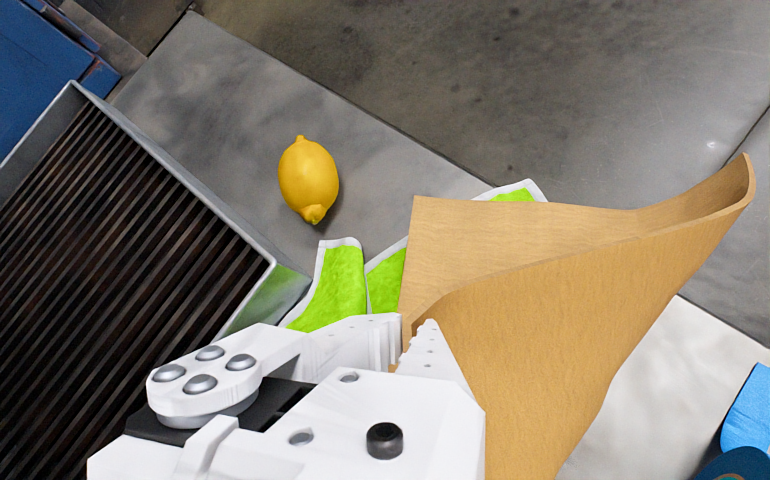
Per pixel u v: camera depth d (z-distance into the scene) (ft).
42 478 1.177
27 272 1.336
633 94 3.970
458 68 4.774
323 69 5.528
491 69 4.615
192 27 1.664
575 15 4.465
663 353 0.779
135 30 6.405
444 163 1.070
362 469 0.200
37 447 1.084
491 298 0.554
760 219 3.295
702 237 0.622
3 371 1.230
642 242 0.581
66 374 1.150
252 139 1.342
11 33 1.824
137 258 1.184
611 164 3.832
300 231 1.159
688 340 0.772
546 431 0.630
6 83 1.904
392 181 1.107
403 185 1.091
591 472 0.759
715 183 0.783
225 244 1.219
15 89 1.938
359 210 1.114
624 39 4.182
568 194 3.881
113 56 2.340
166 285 1.113
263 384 0.308
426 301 0.512
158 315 1.085
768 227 3.260
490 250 0.896
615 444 0.760
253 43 6.216
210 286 1.188
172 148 1.466
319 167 1.035
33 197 1.468
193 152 1.421
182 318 1.074
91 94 1.499
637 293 0.620
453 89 4.705
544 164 4.054
